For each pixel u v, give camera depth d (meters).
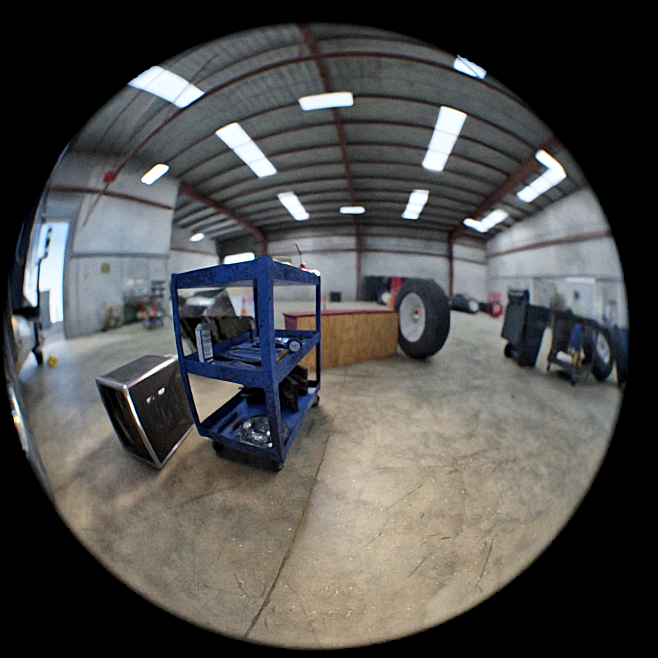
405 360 2.263
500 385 1.338
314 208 13.575
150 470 0.577
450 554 0.237
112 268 4.915
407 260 16.202
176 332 0.678
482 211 7.932
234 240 19.646
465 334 3.736
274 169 8.252
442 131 3.666
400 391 1.523
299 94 3.091
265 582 0.230
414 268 16.198
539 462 0.387
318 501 0.608
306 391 1.272
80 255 3.070
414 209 11.764
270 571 0.279
